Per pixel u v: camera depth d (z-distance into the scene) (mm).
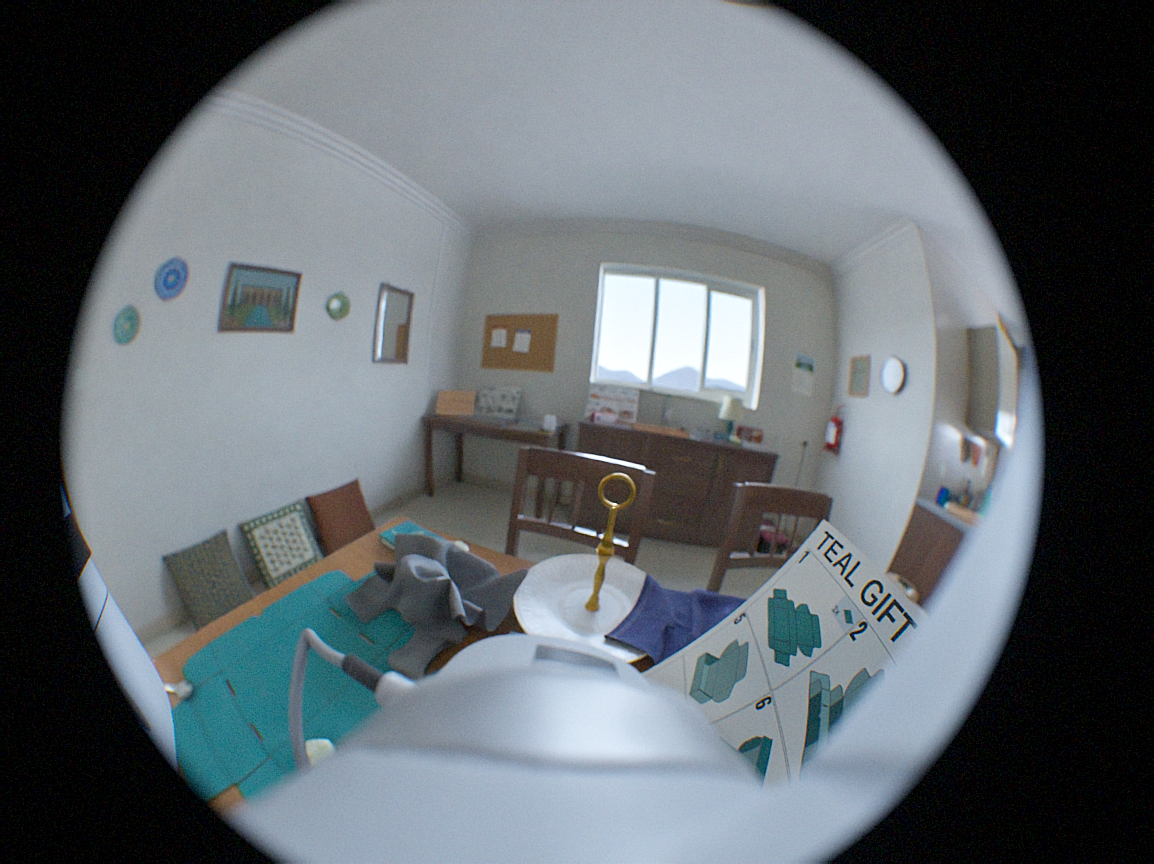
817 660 94
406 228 1545
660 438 1882
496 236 2277
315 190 740
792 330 1689
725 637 199
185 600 336
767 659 136
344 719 155
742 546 1851
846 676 64
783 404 1857
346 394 1512
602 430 1998
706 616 395
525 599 395
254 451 915
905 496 718
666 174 1163
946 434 452
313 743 100
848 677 62
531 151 1116
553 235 2145
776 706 95
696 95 445
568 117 795
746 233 1519
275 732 85
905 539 648
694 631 350
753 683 130
